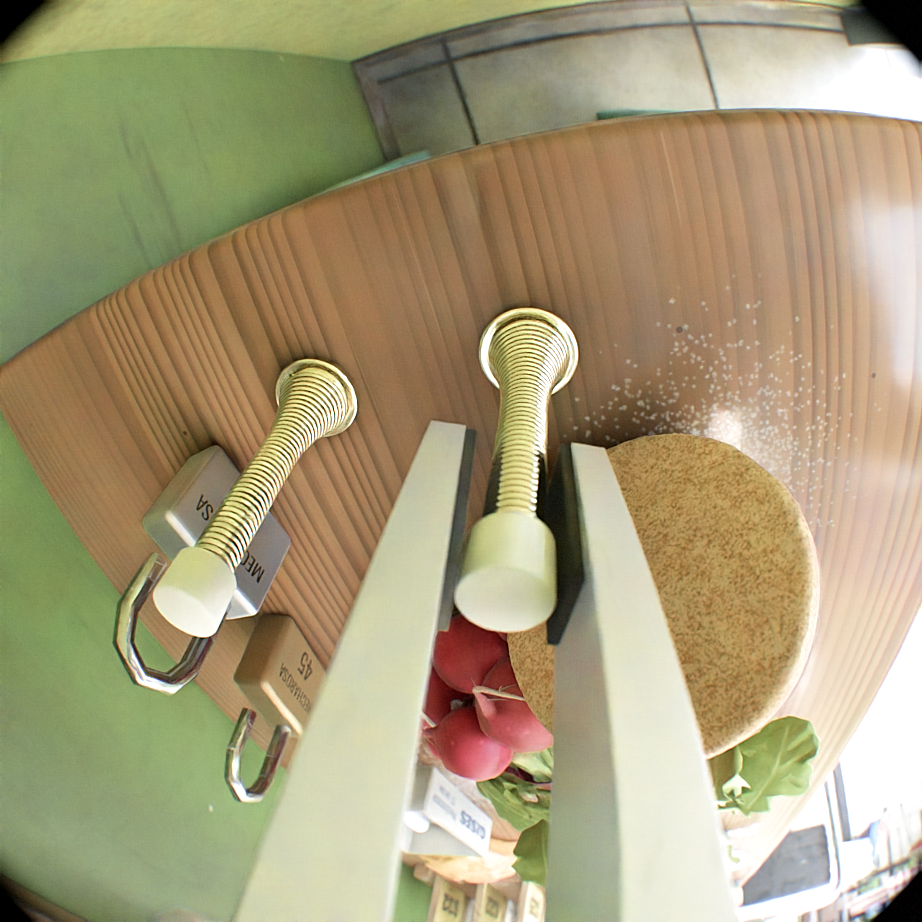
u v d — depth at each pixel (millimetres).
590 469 91
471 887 449
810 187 101
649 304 129
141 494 196
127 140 268
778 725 159
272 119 449
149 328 152
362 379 153
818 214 105
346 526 186
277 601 218
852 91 577
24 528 197
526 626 79
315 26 412
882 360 121
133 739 231
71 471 197
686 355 134
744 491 112
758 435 143
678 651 110
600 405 147
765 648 97
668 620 115
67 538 222
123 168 267
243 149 401
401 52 670
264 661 201
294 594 213
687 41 619
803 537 99
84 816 180
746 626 101
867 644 189
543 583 74
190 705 279
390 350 147
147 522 150
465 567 77
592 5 559
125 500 200
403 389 153
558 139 110
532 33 664
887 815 841
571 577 73
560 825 57
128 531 211
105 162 251
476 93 740
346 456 169
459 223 125
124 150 266
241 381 159
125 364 162
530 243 125
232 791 171
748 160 102
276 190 452
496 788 225
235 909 248
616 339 135
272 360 154
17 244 195
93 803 189
